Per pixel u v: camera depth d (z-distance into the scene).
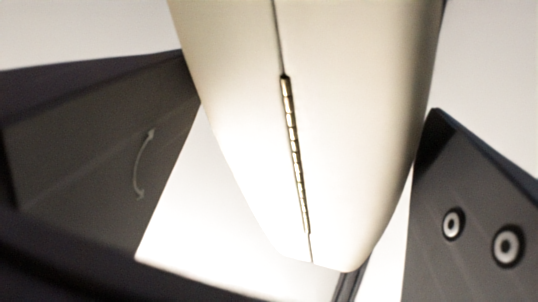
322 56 0.055
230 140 0.088
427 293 0.068
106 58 0.059
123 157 0.060
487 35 0.533
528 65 0.455
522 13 0.471
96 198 0.055
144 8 0.489
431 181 0.079
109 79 0.050
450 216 0.066
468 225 0.060
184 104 0.081
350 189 0.086
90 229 0.055
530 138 0.437
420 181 0.084
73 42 0.465
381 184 0.080
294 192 0.099
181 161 0.562
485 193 0.058
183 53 0.071
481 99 0.529
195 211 0.590
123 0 0.476
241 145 0.088
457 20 0.602
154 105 0.066
